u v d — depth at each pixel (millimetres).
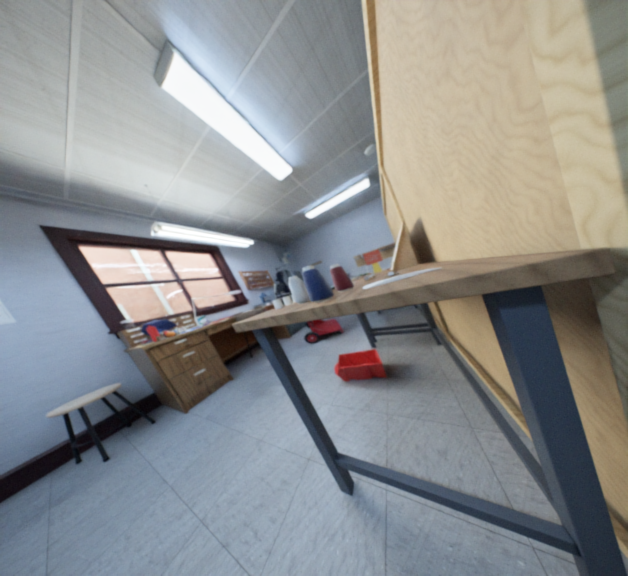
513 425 582
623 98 118
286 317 344
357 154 1940
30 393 1063
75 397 1188
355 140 1731
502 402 609
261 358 2015
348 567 391
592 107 128
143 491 726
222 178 1736
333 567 397
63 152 1138
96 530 624
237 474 684
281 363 461
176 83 923
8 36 694
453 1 221
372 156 2046
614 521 315
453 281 198
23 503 845
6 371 1026
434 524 418
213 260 2624
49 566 554
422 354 1159
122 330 1357
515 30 171
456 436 598
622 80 116
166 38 805
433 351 1158
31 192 1336
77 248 1481
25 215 1277
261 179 1906
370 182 2630
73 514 712
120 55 817
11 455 958
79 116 987
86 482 866
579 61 125
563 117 146
